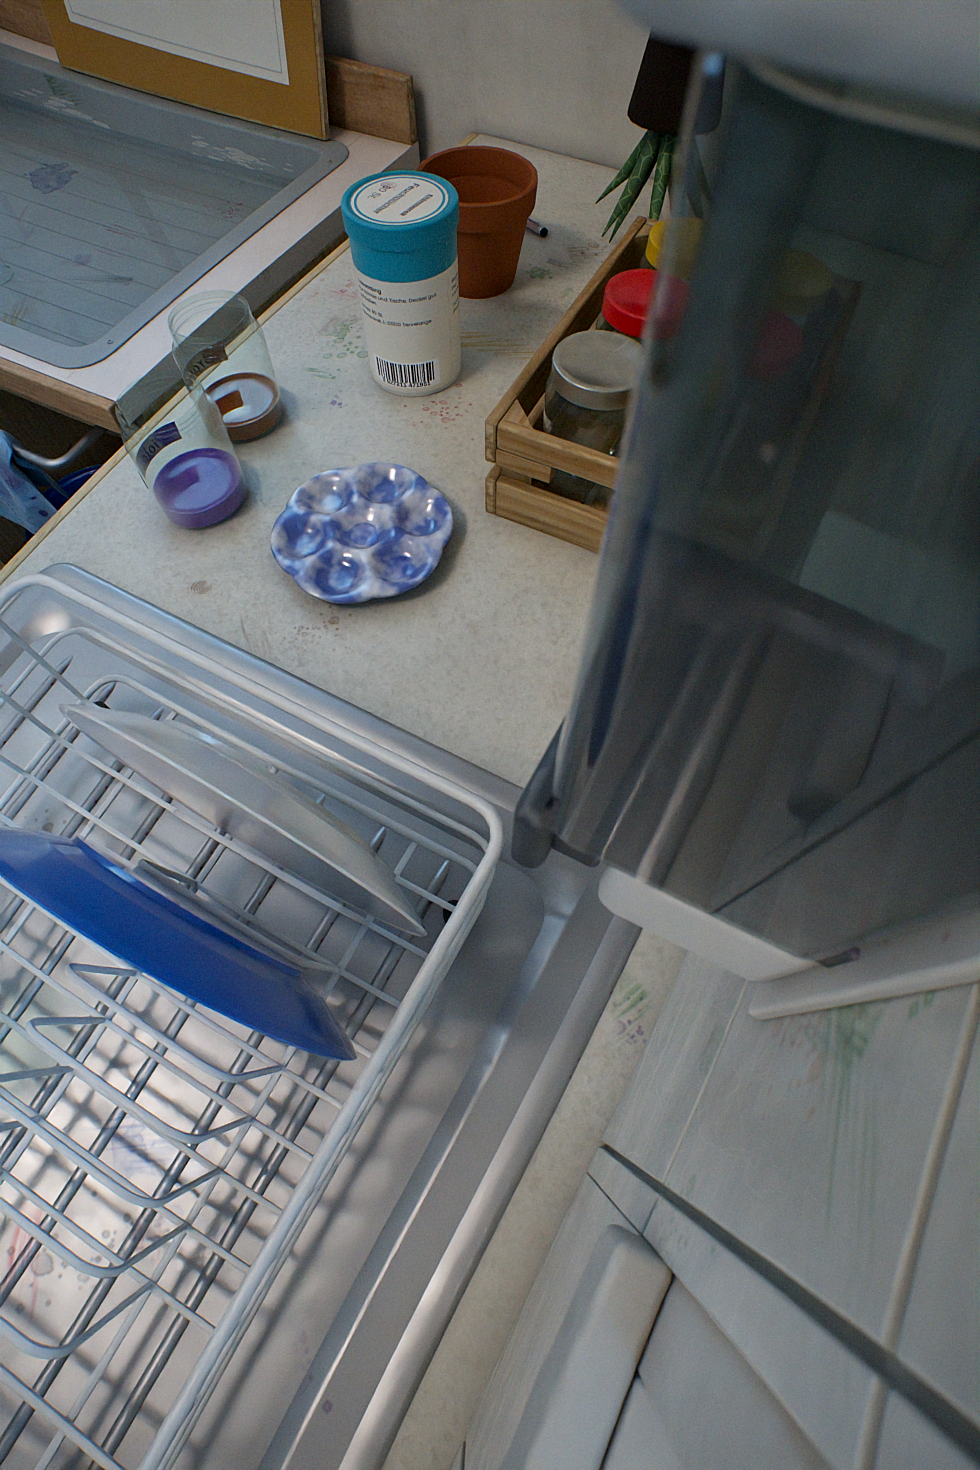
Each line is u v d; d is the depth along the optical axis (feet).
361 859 0.892
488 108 2.575
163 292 2.309
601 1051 1.281
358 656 1.626
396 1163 1.211
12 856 0.762
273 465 1.875
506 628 1.656
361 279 1.700
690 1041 0.979
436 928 1.388
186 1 2.588
